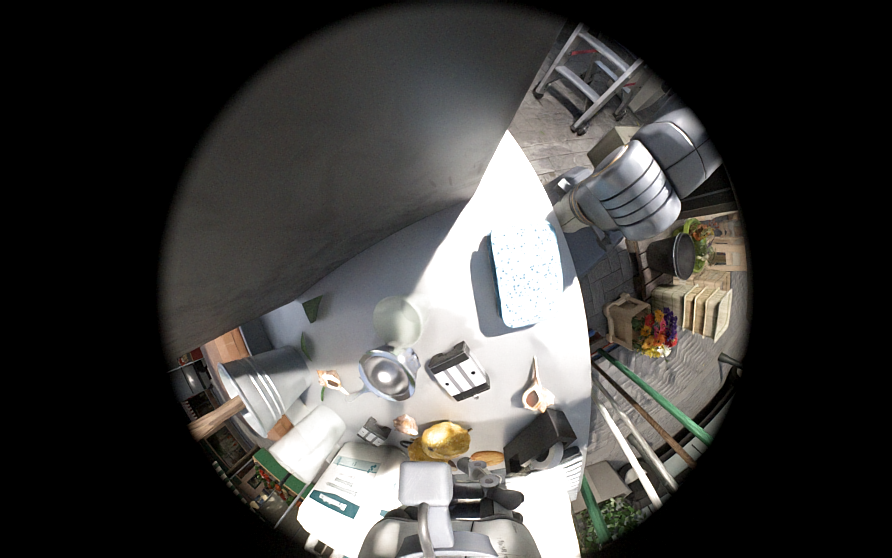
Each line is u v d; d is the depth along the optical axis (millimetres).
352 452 243
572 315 188
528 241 143
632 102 481
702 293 362
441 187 112
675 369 888
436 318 205
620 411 399
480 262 191
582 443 222
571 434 157
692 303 406
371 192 75
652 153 51
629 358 949
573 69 564
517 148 162
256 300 103
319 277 193
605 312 899
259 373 150
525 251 144
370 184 67
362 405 249
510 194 174
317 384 258
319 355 242
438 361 187
